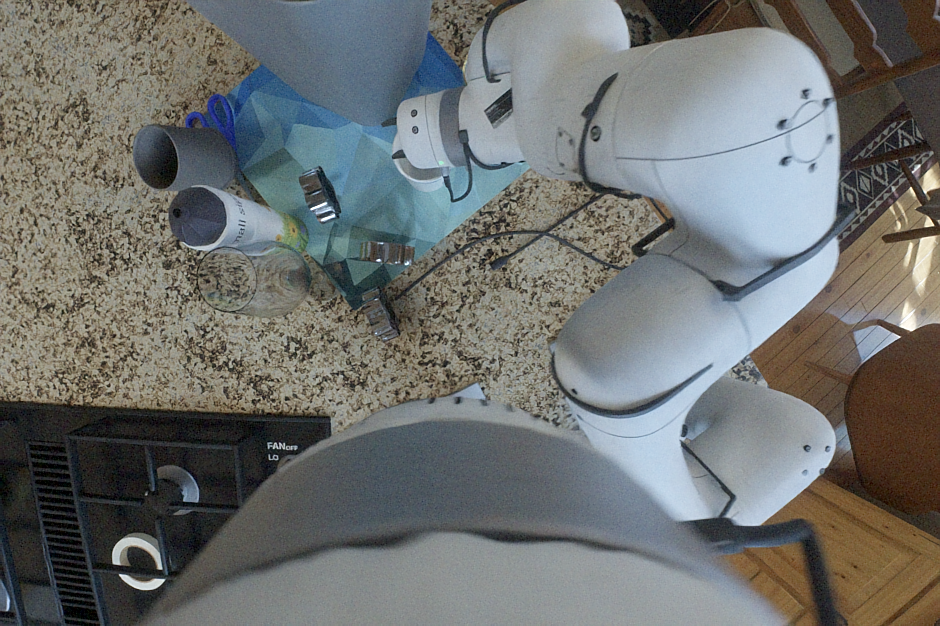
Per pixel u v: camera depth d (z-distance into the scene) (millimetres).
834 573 1036
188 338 517
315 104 489
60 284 504
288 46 276
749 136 123
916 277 1477
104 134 484
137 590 548
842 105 1385
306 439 528
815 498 1267
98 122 482
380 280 515
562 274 522
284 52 297
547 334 530
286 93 486
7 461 521
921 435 1017
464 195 387
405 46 364
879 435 1160
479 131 318
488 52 262
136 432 521
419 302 521
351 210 505
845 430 1540
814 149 123
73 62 471
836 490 1225
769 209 137
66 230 496
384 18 272
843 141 1400
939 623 767
